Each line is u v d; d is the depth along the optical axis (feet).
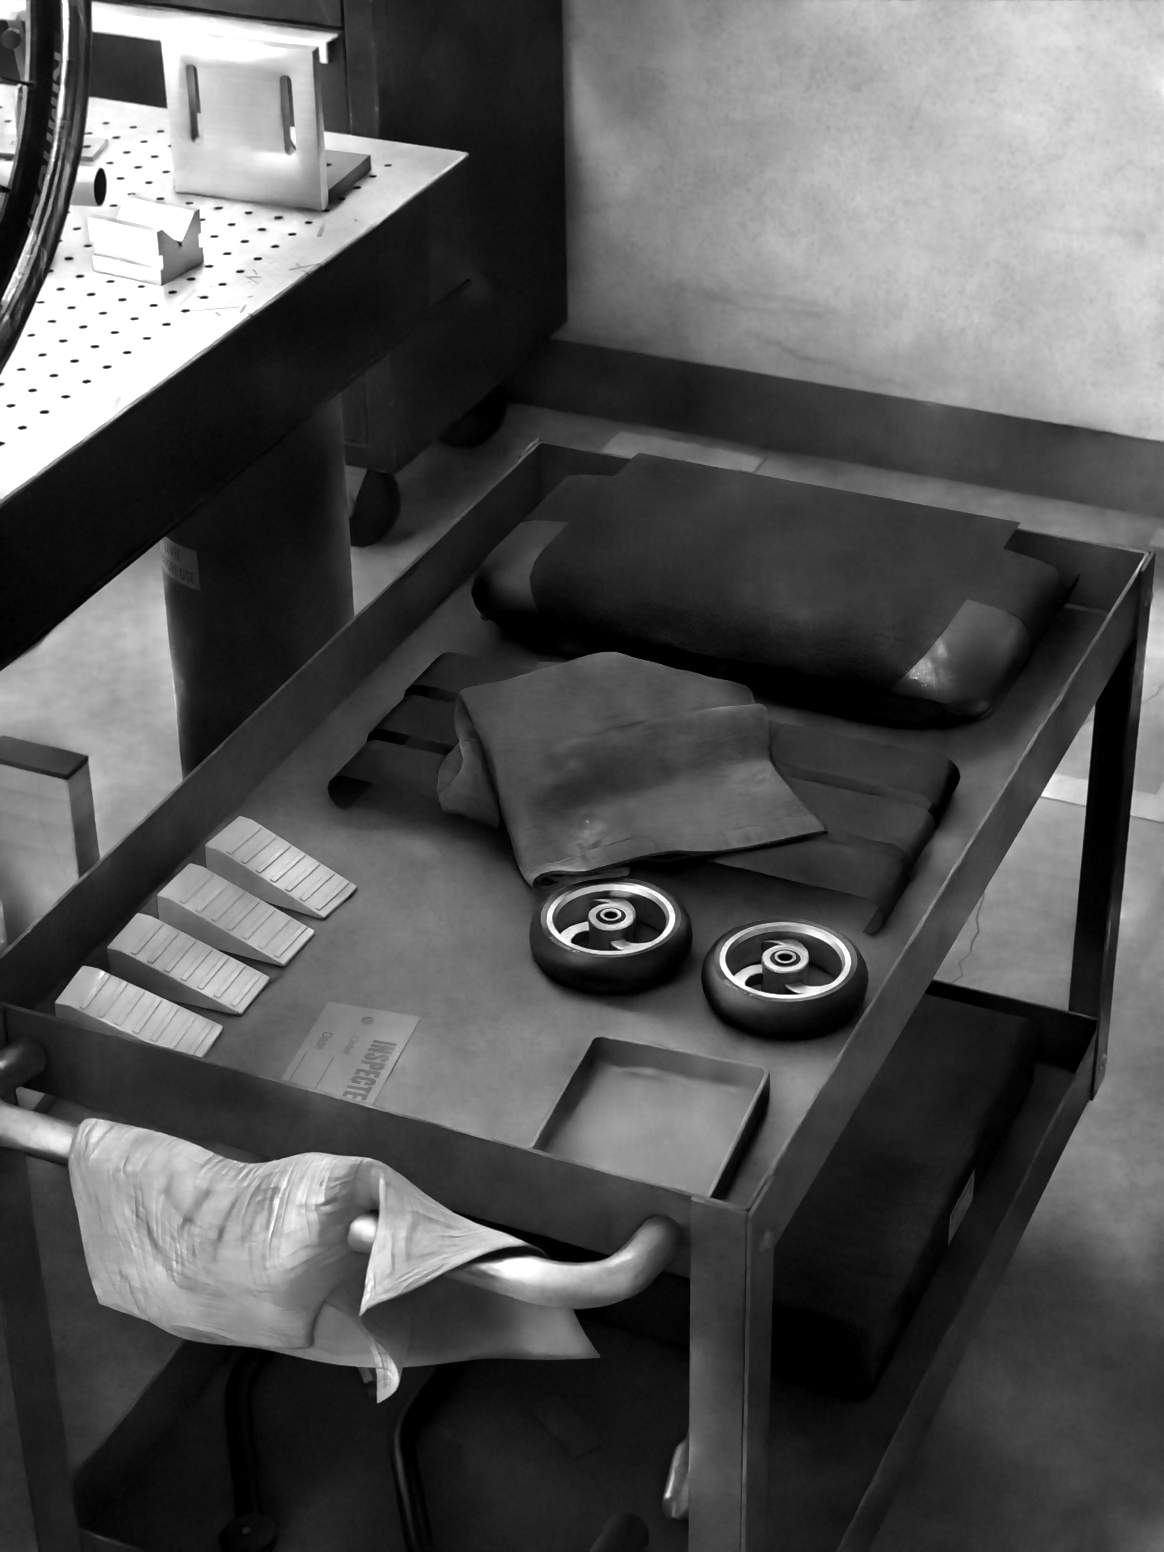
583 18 11.720
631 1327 7.120
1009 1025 7.804
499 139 11.269
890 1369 7.044
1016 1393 7.615
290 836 6.485
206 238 7.023
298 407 6.951
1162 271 11.239
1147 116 10.967
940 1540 7.193
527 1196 5.331
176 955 5.989
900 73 11.284
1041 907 9.467
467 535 7.419
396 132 10.478
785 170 11.682
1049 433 11.761
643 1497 6.707
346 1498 6.717
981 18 11.046
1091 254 11.324
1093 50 10.929
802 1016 5.789
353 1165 5.084
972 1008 7.870
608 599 6.947
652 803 6.369
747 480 7.405
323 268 6.923
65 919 5.994
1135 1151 8.430
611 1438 6.865
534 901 6.259
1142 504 11.745
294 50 6.967
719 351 12.206
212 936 6.113
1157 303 11.311
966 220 11.468
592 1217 5.289
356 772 6.536
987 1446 7.458
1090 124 11.072
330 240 7.001
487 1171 5.342
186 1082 5.557
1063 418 11.711
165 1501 6.717
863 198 11.602
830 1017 5.810
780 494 7.337
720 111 11.673
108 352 6.470
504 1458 6.816
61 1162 5.345
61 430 6.137
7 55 10.854
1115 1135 8.492
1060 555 7.256
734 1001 5.822
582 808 6.329
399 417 10.971
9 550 5.950
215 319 6.614
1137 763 10.193
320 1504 6.703
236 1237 5.148
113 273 6.834
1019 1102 7.793
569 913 6.138
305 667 6.748
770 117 11.597
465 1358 5.311
